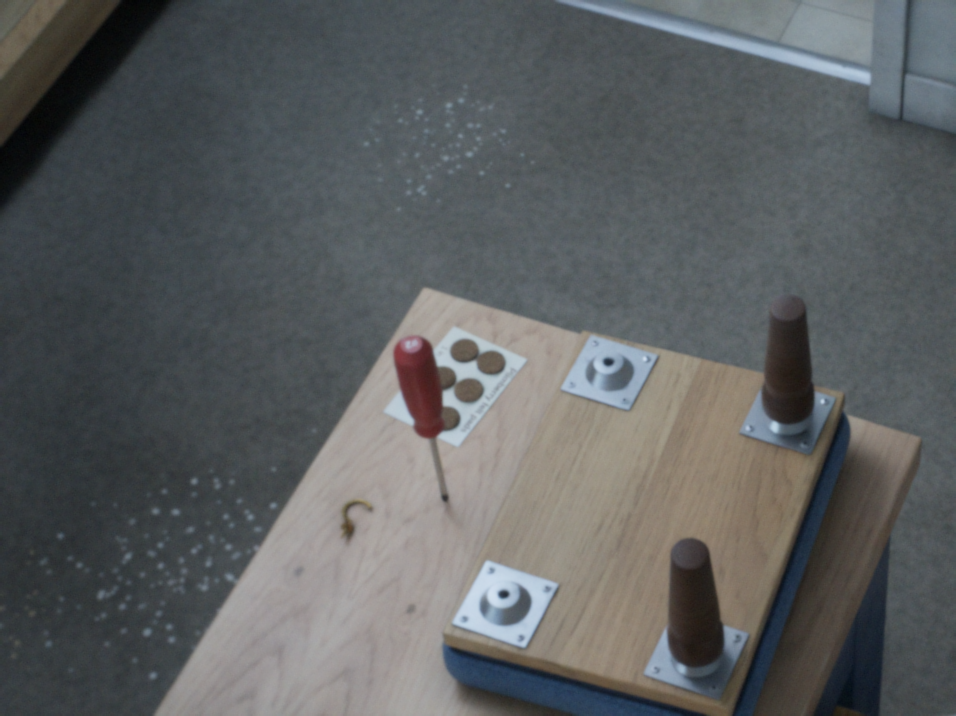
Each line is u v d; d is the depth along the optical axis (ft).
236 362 9.577
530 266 9.912
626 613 5.391
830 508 5.860
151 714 8.542
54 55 10.013
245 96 10.539
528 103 10.522
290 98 10.533
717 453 5.680
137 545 9.008
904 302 9.799
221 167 10.263
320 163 10.282
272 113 10.473
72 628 8.771
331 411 9.421
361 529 5.812
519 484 5.619
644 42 10.774
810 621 5.650
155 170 10.250
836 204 10.146
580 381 5.809
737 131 10.419
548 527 5.541
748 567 5.473
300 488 5.889
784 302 5.403
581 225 10.061
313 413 9.414
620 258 9.943
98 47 10.733
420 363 5.328
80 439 9.325
